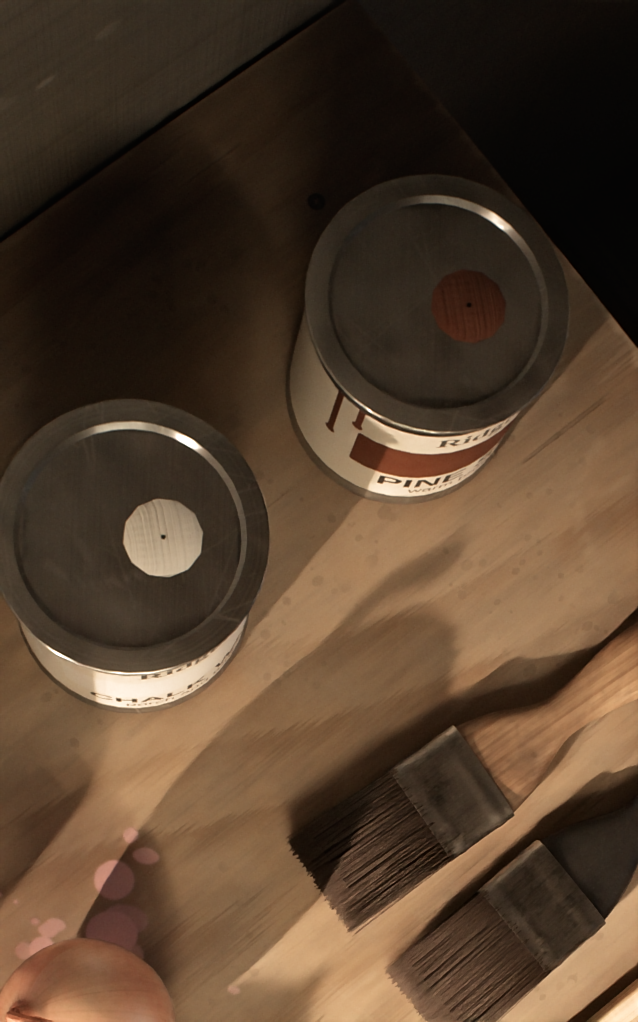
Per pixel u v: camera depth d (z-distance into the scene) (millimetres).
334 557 829
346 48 837
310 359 740
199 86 820
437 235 722
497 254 726
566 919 826
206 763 817
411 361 719
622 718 850
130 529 697
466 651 838
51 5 652
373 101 838
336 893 810
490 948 820
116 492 697
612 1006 829
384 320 717
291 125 831
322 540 828
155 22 727
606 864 832
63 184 810
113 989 739
